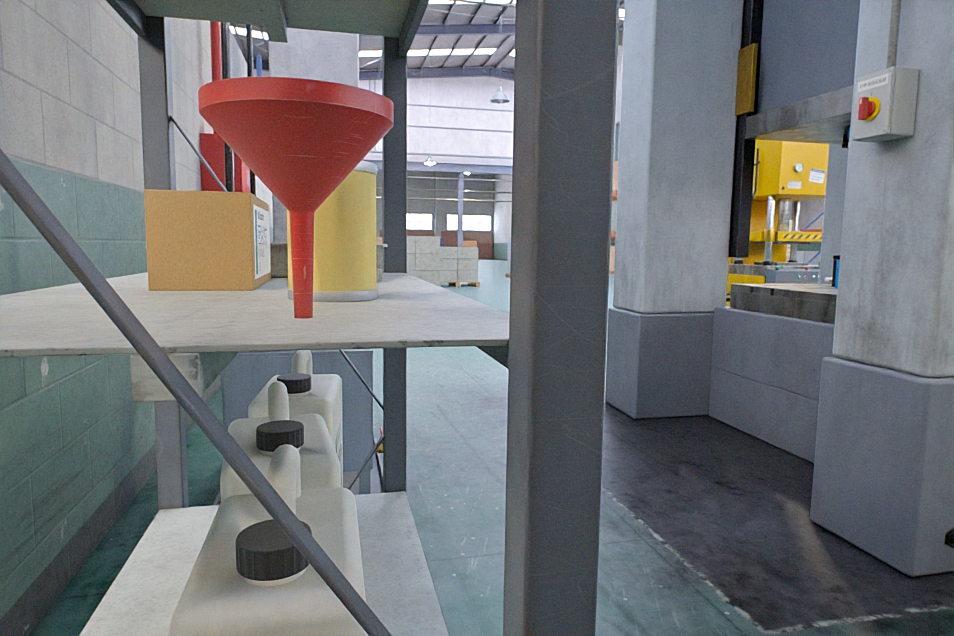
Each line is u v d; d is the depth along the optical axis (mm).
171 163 1004
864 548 2069
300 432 642
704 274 3650
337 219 524
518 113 310
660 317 3595
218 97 351
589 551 314
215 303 504
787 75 3279
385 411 1118
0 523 1453
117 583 820
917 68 1875
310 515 493
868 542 2054
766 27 3431
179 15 960
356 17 958
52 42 1758
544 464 303
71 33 1889
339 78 5334
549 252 292
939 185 1821
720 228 3639
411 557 899
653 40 3423
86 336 322
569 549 312
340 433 991
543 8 279
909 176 1915
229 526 472
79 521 1905
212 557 425
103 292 264
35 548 1622
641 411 3636
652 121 3470
